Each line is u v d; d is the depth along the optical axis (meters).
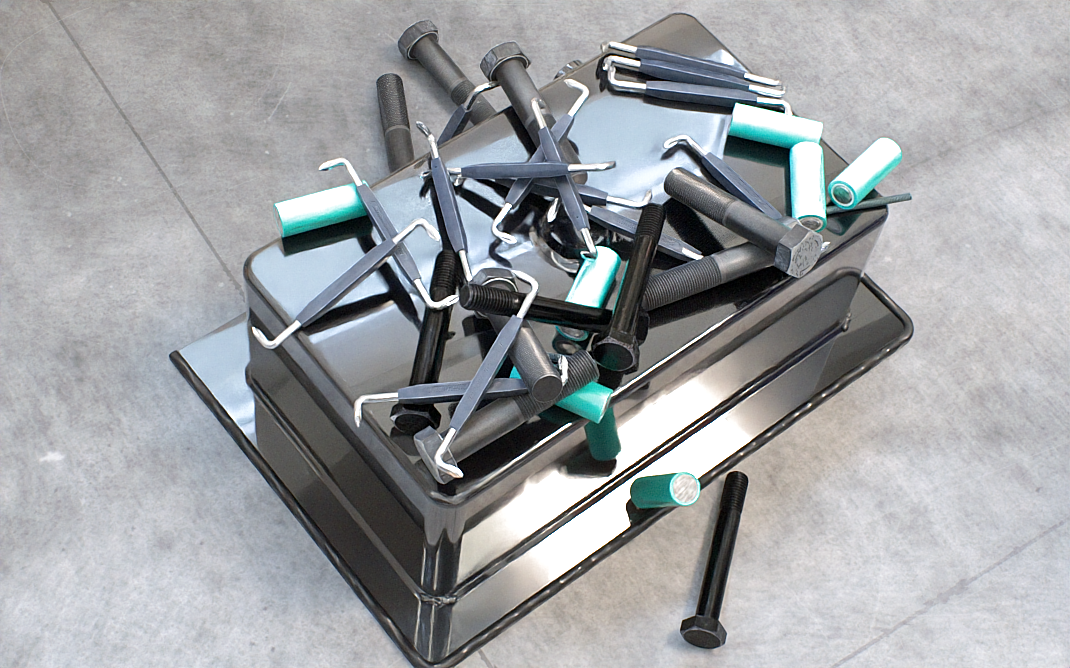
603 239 1.396
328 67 1.685
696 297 1.389
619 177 1.443
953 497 1.506
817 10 1.777
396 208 1.408
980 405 1.555
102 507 1.433
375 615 1.400
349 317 1.352
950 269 1.628
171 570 1.411
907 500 1.501
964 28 1.782
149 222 1.578
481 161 1.439
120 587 1.400
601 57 1.506
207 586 1.406
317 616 1.401
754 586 1.447
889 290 1.610
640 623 1.422
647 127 1.472
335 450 1.406
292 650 1.385
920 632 1.440
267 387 1.468
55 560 1.406
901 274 1.620
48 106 1.633
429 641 1.394
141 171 1.605
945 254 1.636
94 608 1.389
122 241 1.565
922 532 1.486
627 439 1.420
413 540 1.363
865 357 1.566
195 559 1.417
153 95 1.650
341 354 1.335
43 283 1.536
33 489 1.436
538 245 1.400
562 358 1.286
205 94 1.656
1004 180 1.686
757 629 1.428
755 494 1.491
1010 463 1.528
